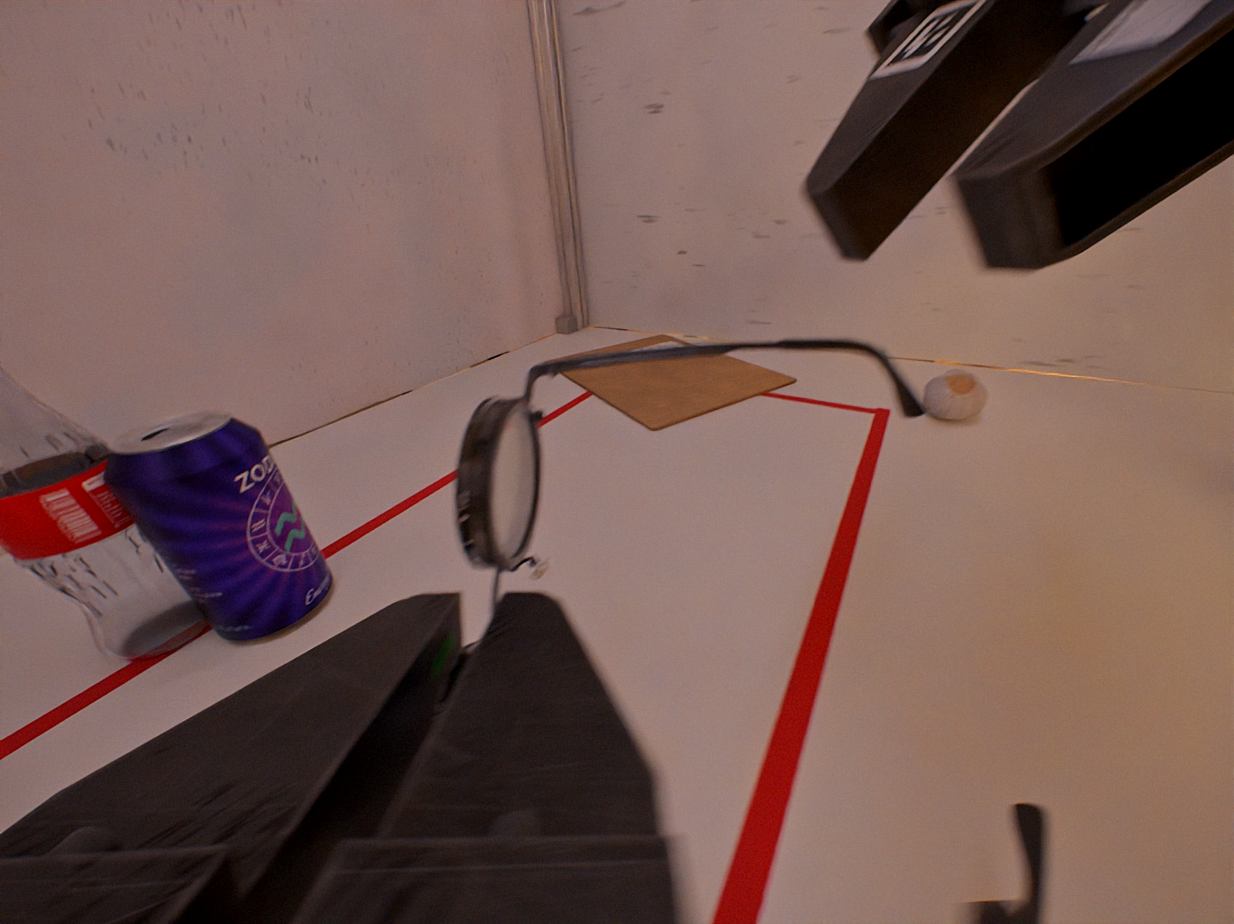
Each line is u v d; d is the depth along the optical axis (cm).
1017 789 17.4
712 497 35.1
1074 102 7.7
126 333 36.5
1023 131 8.1
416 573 29.4
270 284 44.0
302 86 43.2
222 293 41.4
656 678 22.2
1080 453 37.9
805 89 53.3
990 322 54.4
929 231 53.3
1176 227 43.5
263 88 40.9
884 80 12.9
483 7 56.6
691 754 19.1
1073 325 50.5
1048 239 8.7
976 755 18.5
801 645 23.3
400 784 8.2
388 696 7.8
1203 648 22.1
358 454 44.3
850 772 18.2
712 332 73.1
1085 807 16.8
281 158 43.0
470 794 5.9
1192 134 8.2
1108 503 32.0
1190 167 7.9
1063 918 14.3
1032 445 39.4
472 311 65.5
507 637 9.6
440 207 57.6
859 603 25.5
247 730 6.9
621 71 62.6
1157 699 20.1
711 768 18.6
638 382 56.4
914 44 12.7
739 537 30.9
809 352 64.5
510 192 66.1
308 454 44.9
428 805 5.7
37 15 30.3
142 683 23.4
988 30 11.4
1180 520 30.1
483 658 8.8
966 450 39.2
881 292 58.4
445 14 53.3
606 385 56.1
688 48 57.7
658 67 60.0
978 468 36.7
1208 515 30.4
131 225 35.7
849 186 11.9
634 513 33.8
